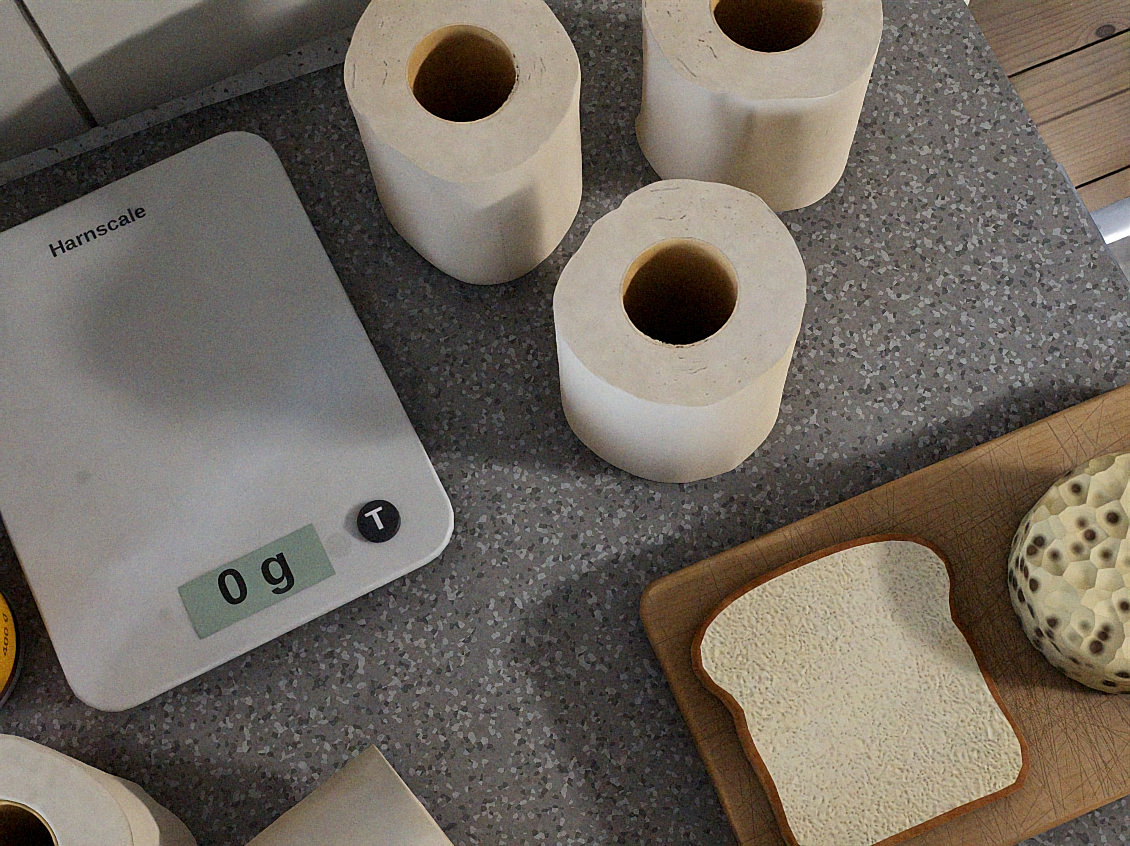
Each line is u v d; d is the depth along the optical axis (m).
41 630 0.697
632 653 0.688
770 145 0.689
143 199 0.738
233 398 0.708
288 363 0.712
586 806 0.669
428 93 0.701
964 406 0.717
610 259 0.633
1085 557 0.638
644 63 0.693
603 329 0.625
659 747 0.675
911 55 0.770
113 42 0.711
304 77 0.775
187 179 0.740
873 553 0.666
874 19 0.662
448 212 0.675
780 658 0.654
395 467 0.696
